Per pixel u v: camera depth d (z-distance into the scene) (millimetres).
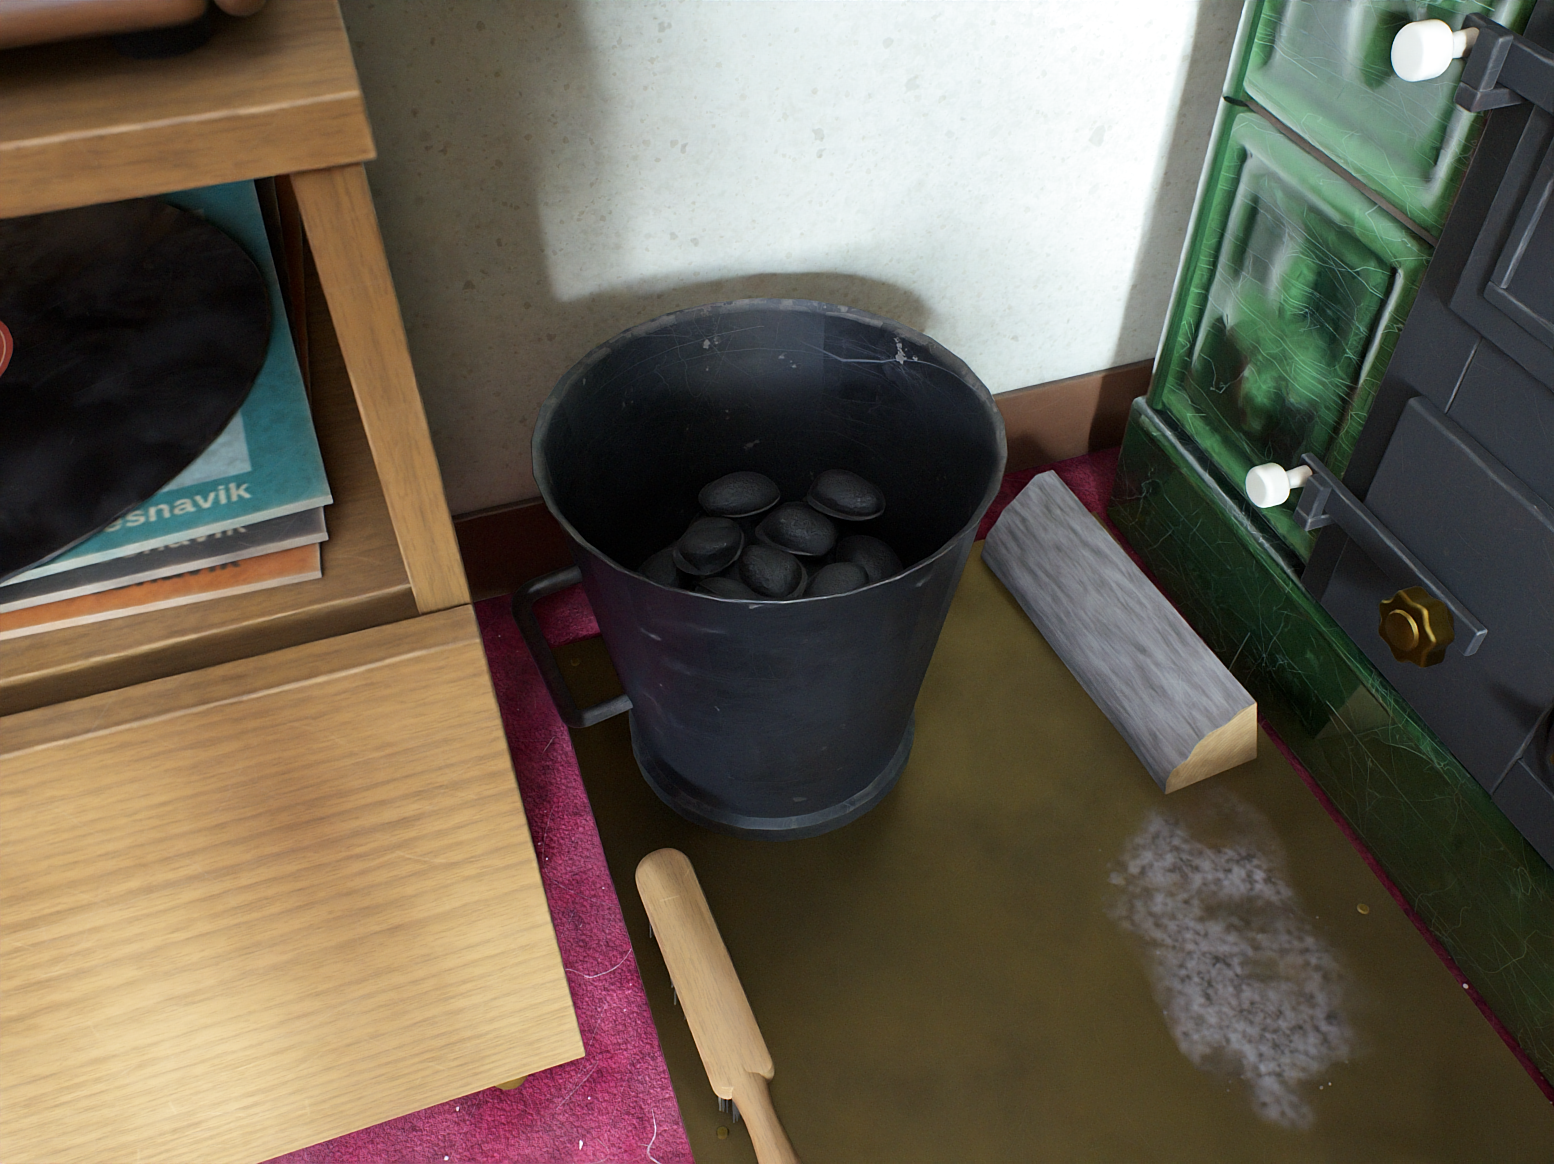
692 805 885
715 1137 744
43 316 536
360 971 537
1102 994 805
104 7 296
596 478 846
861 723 801
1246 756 923
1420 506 730
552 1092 765
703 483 926
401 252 826
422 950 541
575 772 928
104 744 405
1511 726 704
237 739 422
